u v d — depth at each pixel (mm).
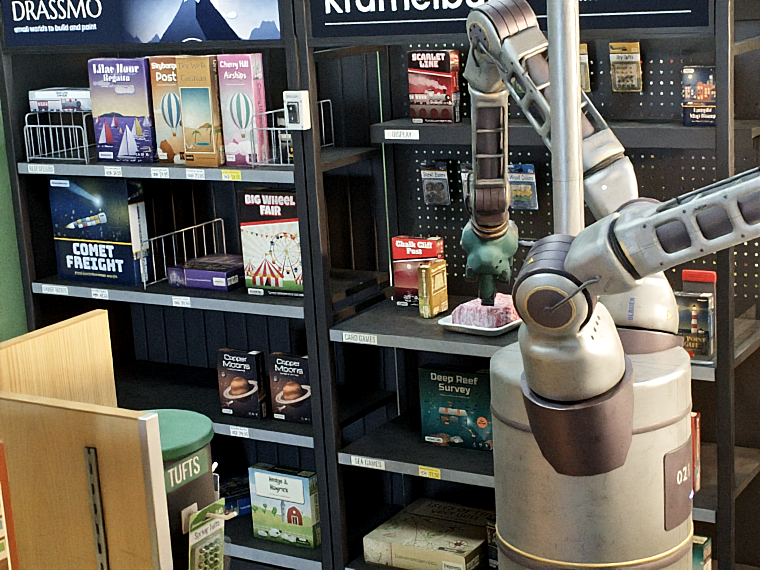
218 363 3708
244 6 3335
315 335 3438
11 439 1686
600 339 2222
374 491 3977
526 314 2190
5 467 1506
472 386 3404
